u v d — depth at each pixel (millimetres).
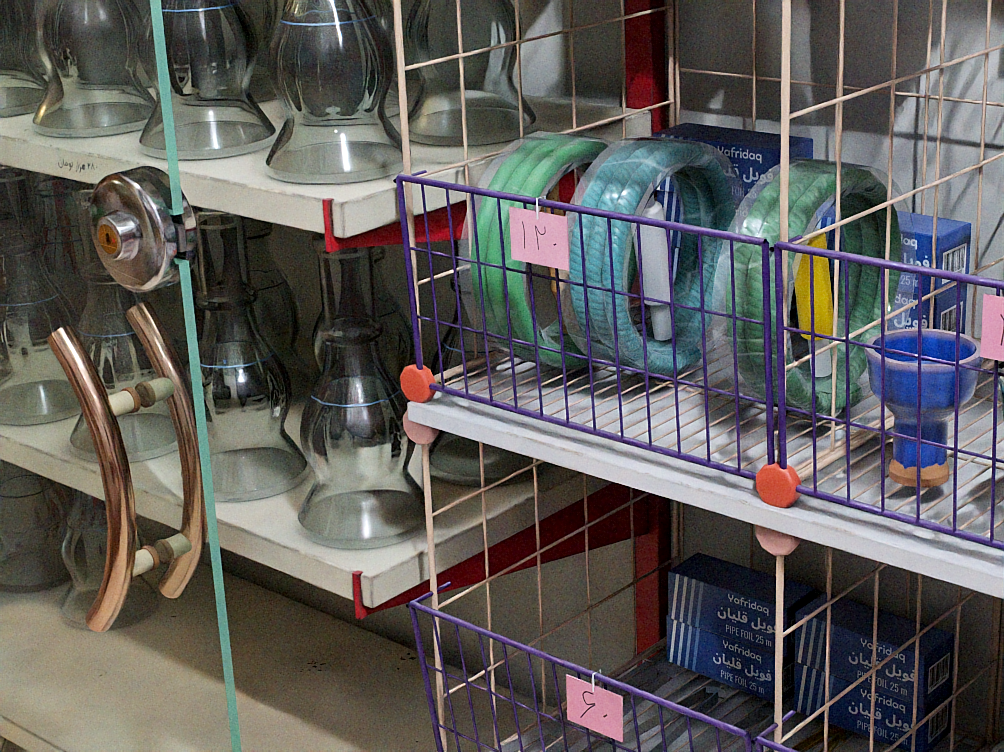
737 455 1244
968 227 1448
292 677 2093
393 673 2091
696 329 1479
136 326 1547
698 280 1500
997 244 1494
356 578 1511
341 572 1527
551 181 1428
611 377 1490
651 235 1417
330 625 2211
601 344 1411
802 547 1727
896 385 1179
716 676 1724
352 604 2239
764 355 1277
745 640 1684
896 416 1209
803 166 1306
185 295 1433
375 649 2148
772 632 1660
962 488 1248
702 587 1700
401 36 1357
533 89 1791
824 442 1337
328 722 1994
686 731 1672
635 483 1308
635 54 1664
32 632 2227
